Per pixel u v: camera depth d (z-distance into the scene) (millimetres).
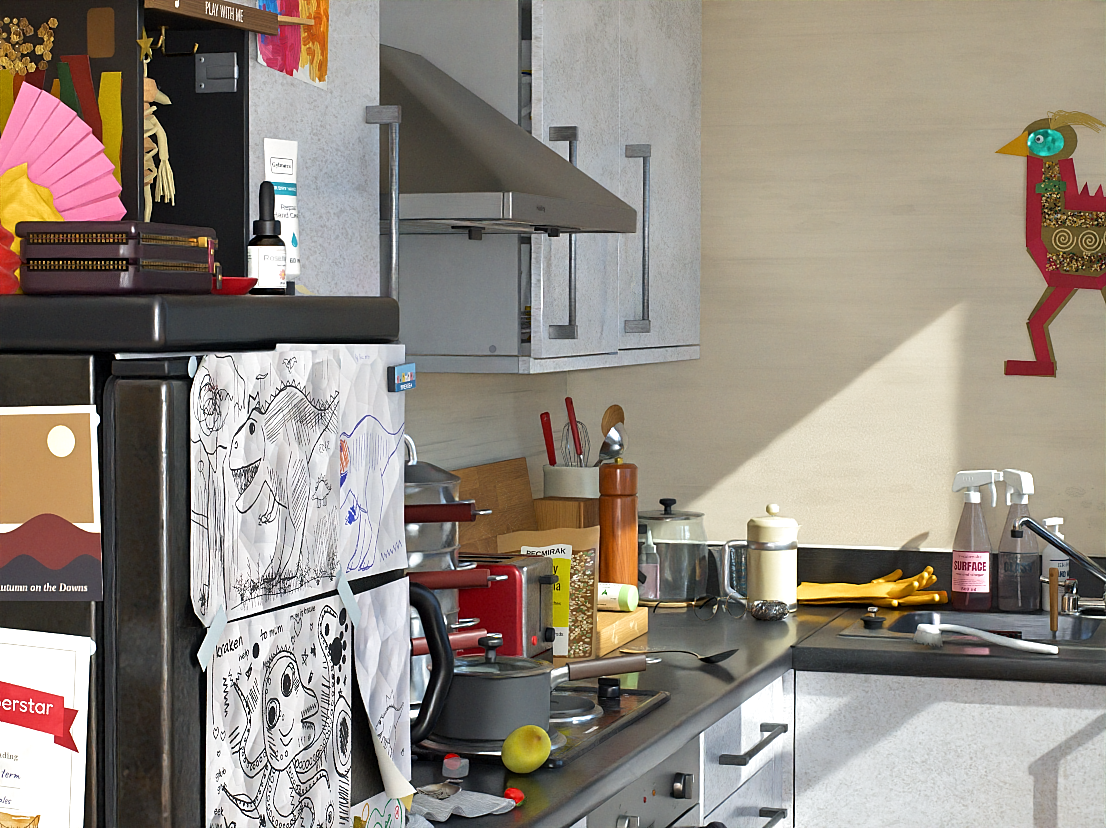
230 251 2221
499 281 3645
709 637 4233
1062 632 4493
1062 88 4605
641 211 4240
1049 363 4628
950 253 4682
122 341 1789
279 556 1974
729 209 4810
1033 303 4638
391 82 3165
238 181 2216
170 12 2040
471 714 3106
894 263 4716
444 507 3167
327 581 2074
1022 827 4040
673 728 3343
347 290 2931
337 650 2096
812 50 4747
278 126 2725
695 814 3554
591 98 3903
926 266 4697
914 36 4686
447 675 3005
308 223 2812
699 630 4324
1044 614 4514
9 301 1817
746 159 4796
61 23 2051
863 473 4751
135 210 2034
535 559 3775
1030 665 4005
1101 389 4607
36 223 1808
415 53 3670
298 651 2013
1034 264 4635
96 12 2039
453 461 4265
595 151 3934
